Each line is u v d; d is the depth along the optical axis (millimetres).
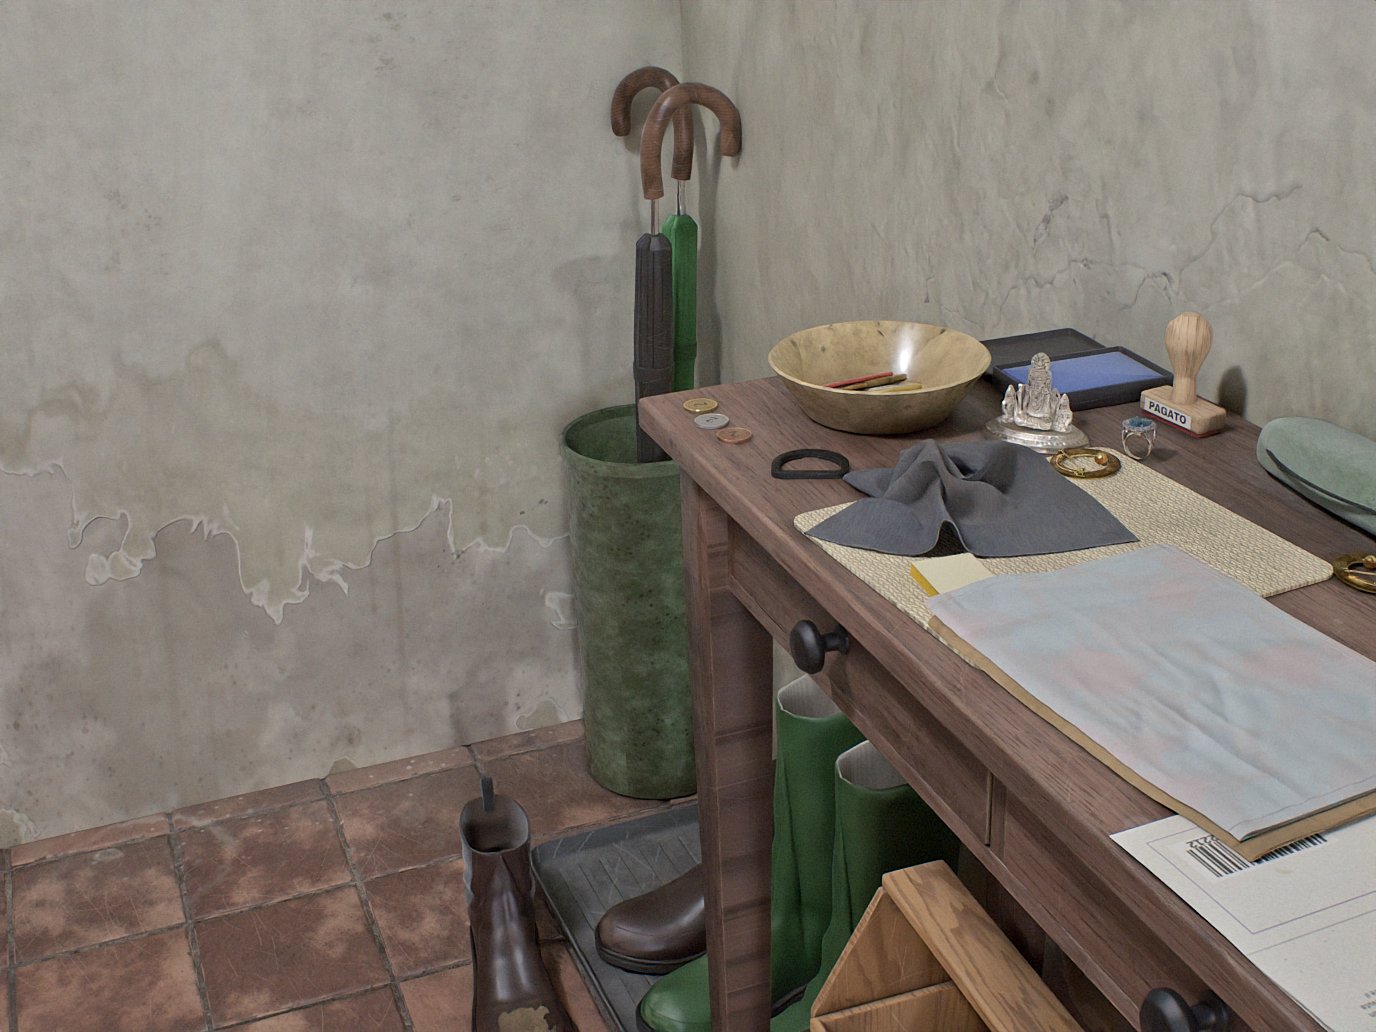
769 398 1244
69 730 2115
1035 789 785
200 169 1920
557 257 2117
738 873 1369
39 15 1800
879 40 1592
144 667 2120
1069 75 1309
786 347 1235
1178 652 870
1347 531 1009
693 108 2070
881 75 1600
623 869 2055
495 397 2157
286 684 2200
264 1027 1824
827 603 980
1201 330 1134
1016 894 910
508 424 2177
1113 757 788
